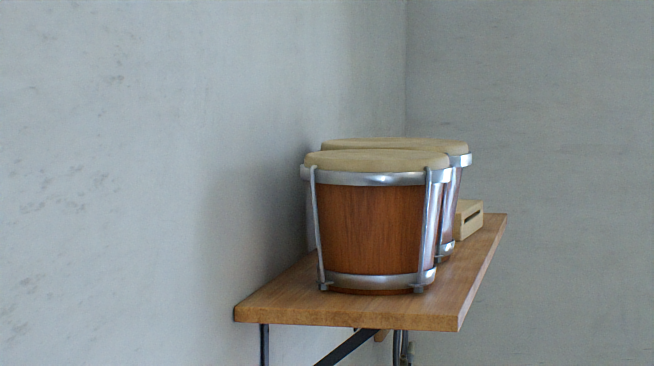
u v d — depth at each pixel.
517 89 2.719
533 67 2.707
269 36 1.551
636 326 2.721
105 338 1.033
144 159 1.116
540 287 2.755
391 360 2.644
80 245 0.976
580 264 2.732
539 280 2.754
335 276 1.483
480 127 2.745
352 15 2.107
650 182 2.683
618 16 2.660
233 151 1.402
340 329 2.063
